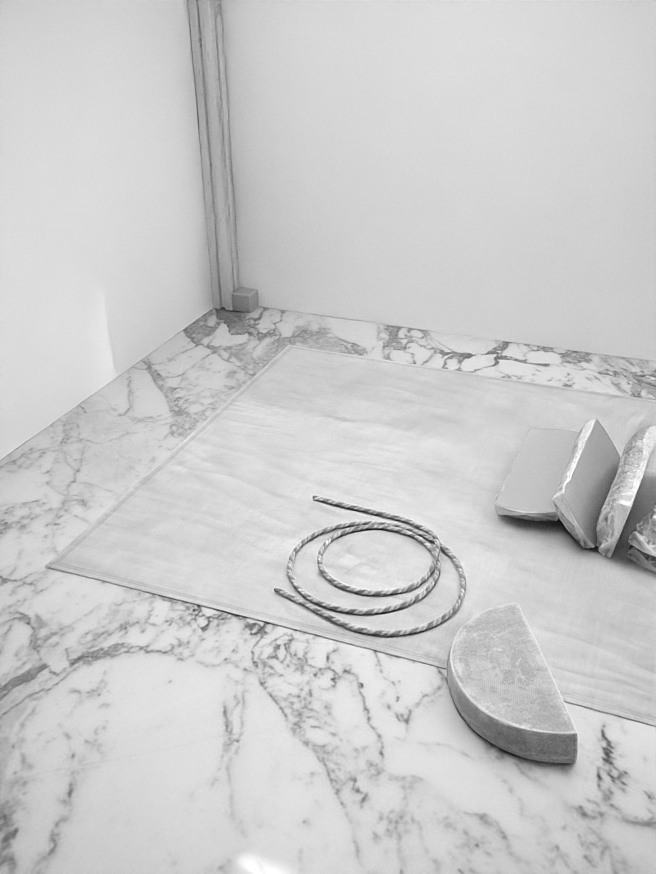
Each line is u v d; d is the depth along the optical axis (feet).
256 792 2.118
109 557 2.861
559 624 2.586
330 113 4.074
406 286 4.297
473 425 3.559
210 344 4.236
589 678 2.411
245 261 4.543
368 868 1.958
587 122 3.725
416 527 2.975
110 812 2.081
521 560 2.833
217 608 2.651
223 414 3.650
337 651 2.502
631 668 2.443
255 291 4.560
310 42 3.975
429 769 2.169
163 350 4.181
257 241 4.472
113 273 3.804
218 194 4.325
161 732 2.270
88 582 2.765
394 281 4.307
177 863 1.973
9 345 3.312
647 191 3.757
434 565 2.781
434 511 3.061
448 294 4.240
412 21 3.795
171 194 4.103
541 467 3.146
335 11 3.885
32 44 3.194
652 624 2.588
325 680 2.411
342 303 4.453
